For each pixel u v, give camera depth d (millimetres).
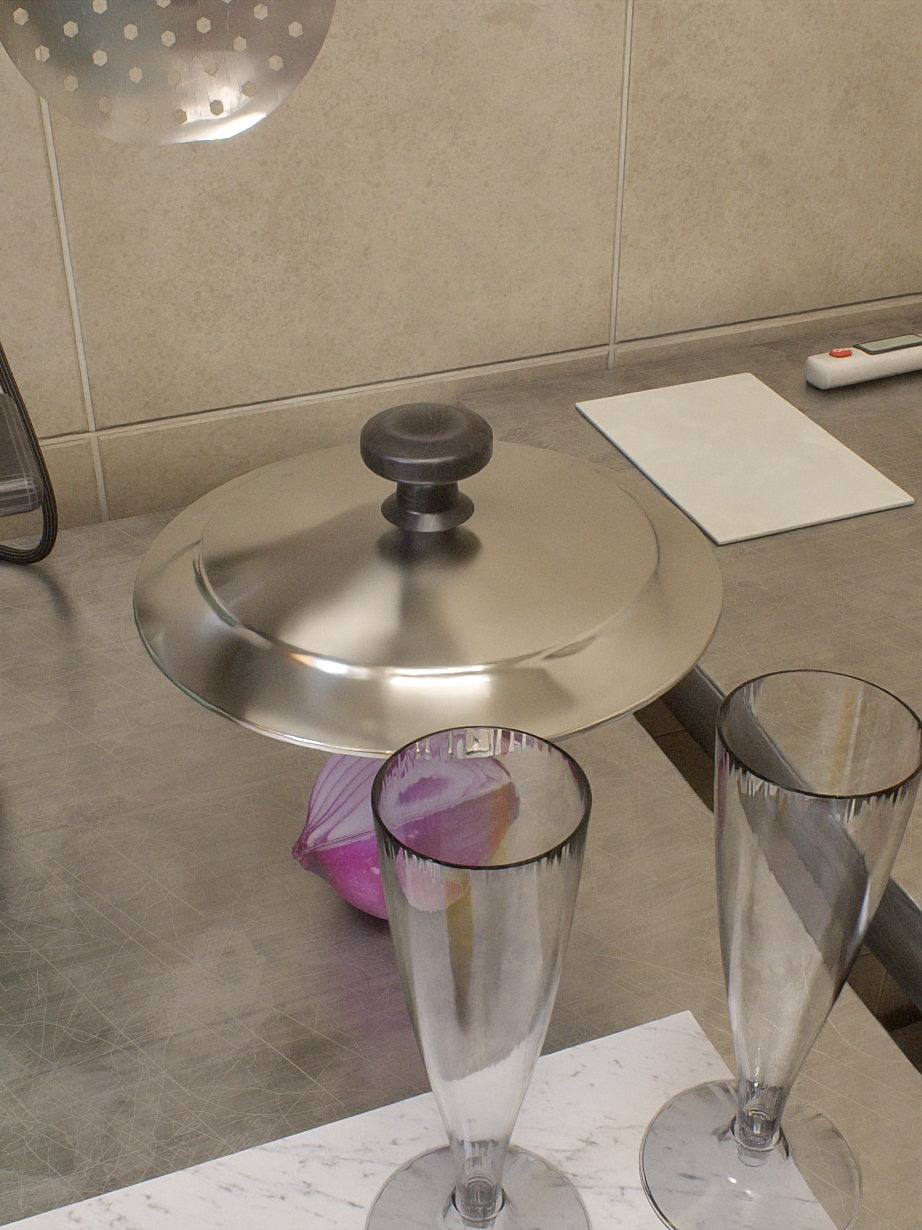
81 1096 492
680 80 813
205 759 635
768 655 644
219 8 457
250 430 828
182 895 568
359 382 837
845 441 808
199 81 463
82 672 687
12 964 540
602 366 890
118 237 747
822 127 861
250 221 767
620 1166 466
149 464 817
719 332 909
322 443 849
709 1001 524
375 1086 495
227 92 466
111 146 723
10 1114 486
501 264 832
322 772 547
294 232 779
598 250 849
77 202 731
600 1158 469
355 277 804
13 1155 473
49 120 708
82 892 570
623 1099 487
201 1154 473
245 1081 497
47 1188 463
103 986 531
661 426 816
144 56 455
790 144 859
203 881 575
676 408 835
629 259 859
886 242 919
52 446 791
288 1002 525
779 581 693
